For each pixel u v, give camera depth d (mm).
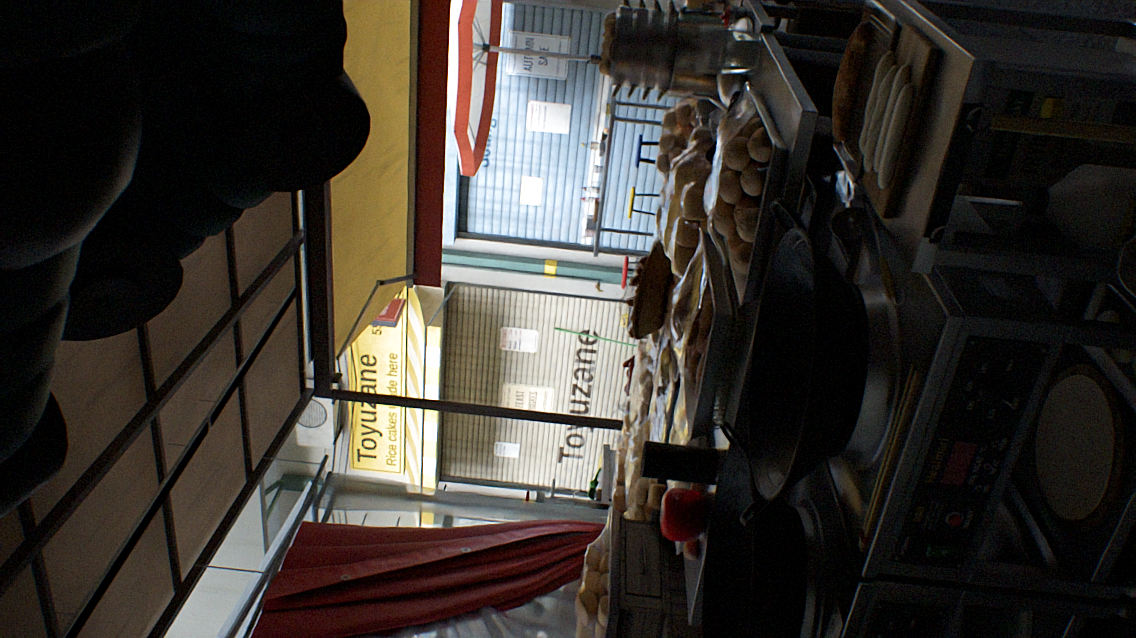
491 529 4702
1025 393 1643
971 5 1879
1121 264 1581
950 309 1587
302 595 4277
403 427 11419
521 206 10125
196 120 78
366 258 6205
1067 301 1976
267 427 5418
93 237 78
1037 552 2054
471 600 4319
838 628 1952
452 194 9839
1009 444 1695
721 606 2502
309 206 5302
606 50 3265
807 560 2122
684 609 3358
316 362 5795
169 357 4097
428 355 9776
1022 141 1757
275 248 5157
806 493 2313
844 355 1745
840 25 3671
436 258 6957
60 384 3309
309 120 80
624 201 10032
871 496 1845
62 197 50
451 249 10351
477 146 8901
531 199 10074
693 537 2699
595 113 9591
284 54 73
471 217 10217
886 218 1694
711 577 2549
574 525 4739
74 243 55
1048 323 1583
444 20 6136
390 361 10981
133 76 54
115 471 3772
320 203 5290
